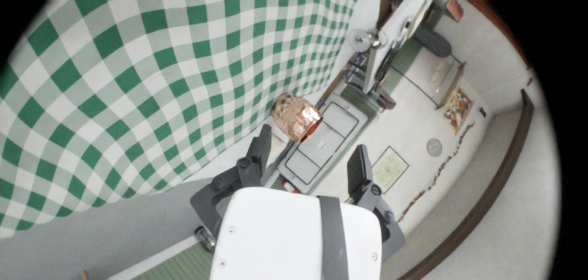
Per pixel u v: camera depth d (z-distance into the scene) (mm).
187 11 82
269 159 573
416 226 2308
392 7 1092
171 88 145
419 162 2098
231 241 81
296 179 3060
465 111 1317
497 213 657
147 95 128
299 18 169
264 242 79
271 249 77
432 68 1448
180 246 2178
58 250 490
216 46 141
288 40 202
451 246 1184
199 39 119
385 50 591
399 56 1715
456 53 853
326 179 3001
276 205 91
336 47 302
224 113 249
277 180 3468
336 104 2375
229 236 83
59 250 499
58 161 74
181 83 150
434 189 2025
